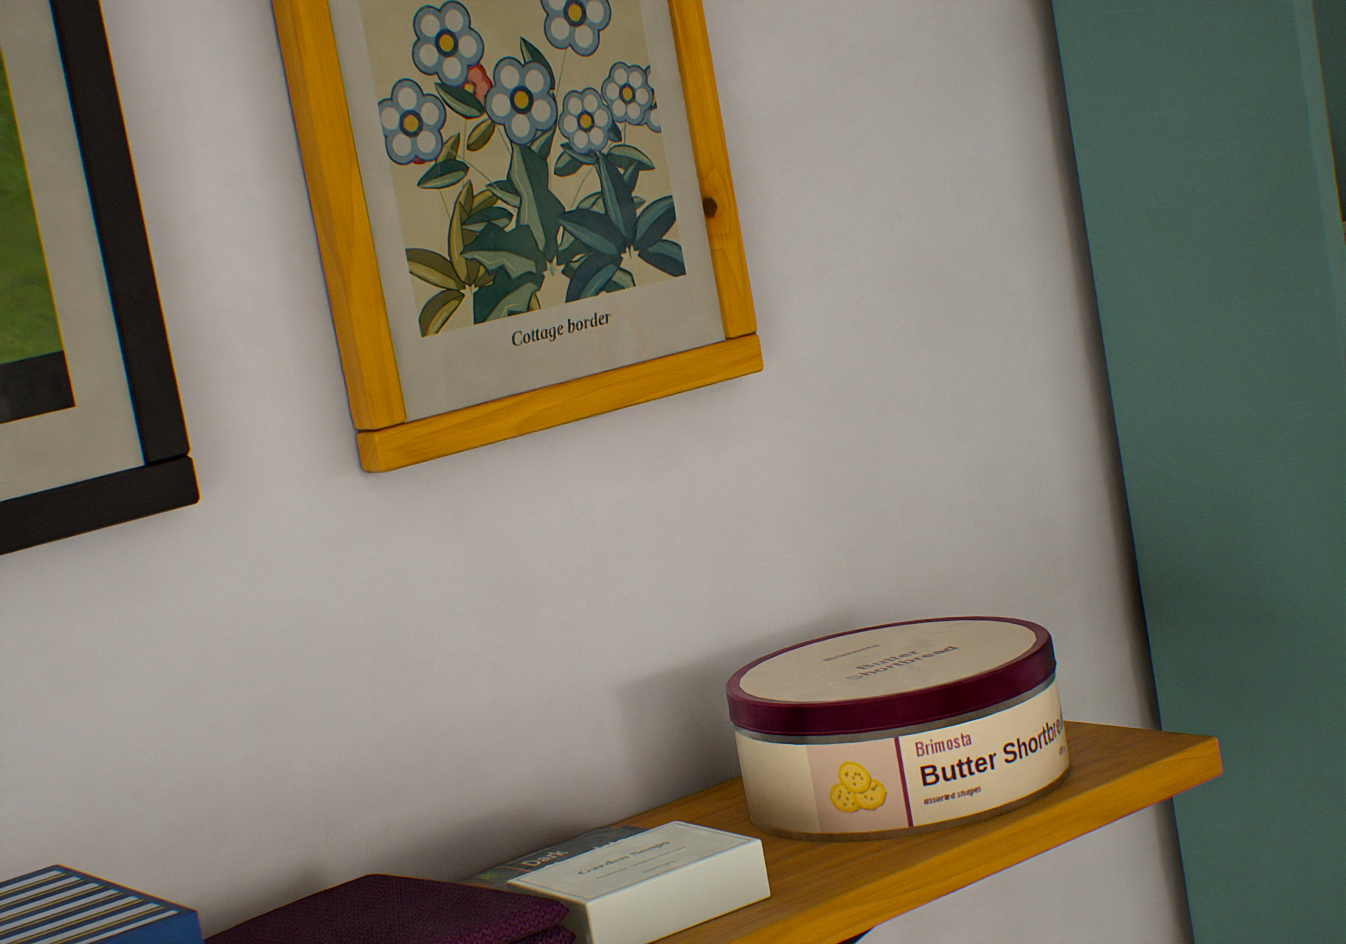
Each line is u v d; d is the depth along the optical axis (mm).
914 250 1834
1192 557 1896
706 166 1698
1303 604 1831
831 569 1795
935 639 1666
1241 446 1840
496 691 1638
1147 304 1875
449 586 1617
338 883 1575
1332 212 1751
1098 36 1853
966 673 1568
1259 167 1776
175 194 1506
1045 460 1911
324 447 1565
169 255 1504
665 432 1711
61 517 1444
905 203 1828
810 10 1776
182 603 1512
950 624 1699
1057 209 1914
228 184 1525
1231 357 1829
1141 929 1977
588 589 1677
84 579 1477
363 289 1552
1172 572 1914
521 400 1619
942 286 1850
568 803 1671
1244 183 1788
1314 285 1764
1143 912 1978
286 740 1553
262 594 1542
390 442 1565
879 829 1559
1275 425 1814
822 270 1786
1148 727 1978
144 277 1471
